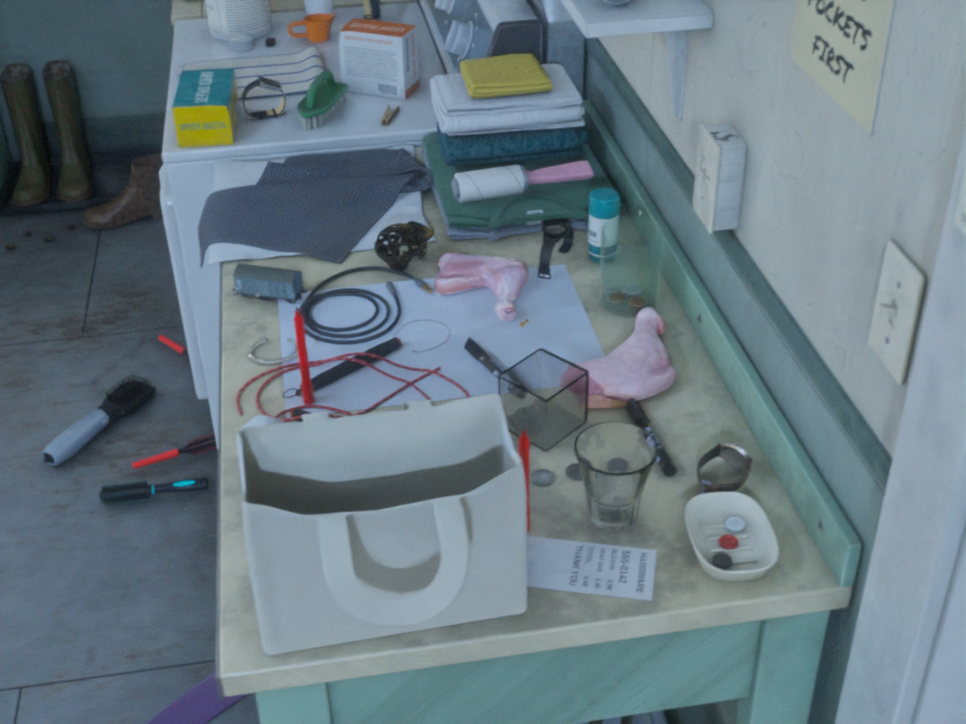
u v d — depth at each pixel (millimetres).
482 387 1576
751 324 1499
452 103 1961
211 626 2463
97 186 4066
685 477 1424
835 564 1279
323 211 1967
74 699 2319
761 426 1452
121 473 2859
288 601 1182
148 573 2589
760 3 1358
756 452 1459
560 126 1991
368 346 1658
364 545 1174
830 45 1190
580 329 1681
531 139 1983
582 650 1285
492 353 1638
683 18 1503
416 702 1287
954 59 975
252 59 2466
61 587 2560
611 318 1704
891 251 1104
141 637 2442
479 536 1190
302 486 1232
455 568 1100
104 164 4202
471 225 1875
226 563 1324
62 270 3630
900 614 1136
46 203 3974
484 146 1974
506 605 1242
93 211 3821
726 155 1444
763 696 1362
